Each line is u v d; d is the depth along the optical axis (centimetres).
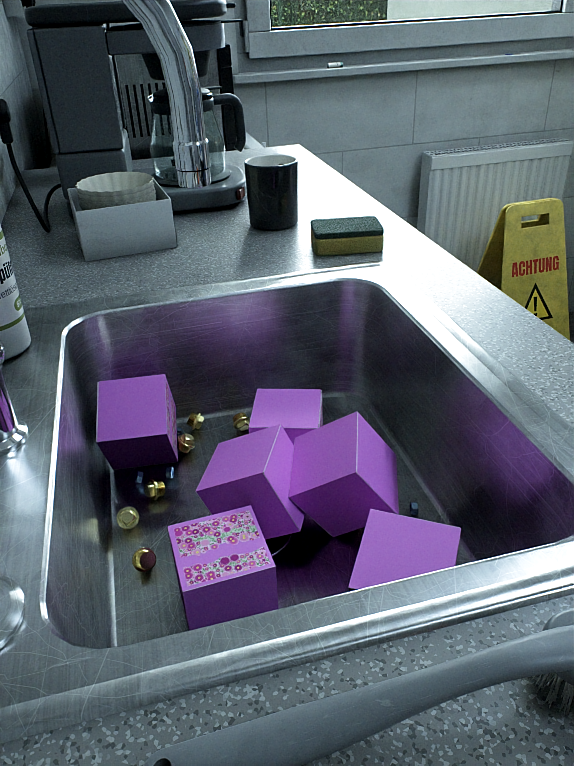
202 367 80.6
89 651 35.9
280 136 204.1
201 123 44.2
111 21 89.9
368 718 29.7
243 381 82.9
